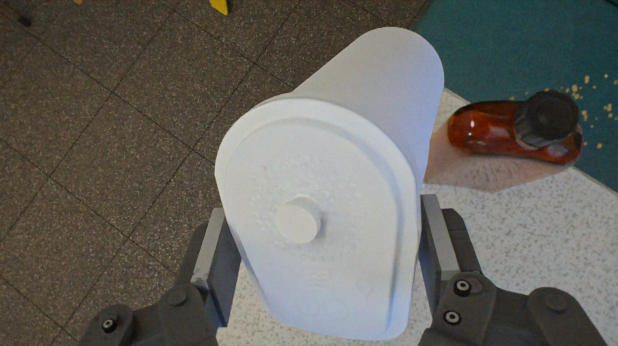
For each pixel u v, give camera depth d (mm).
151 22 1364
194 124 1303
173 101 1319
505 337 116
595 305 443
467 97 776
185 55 1337
